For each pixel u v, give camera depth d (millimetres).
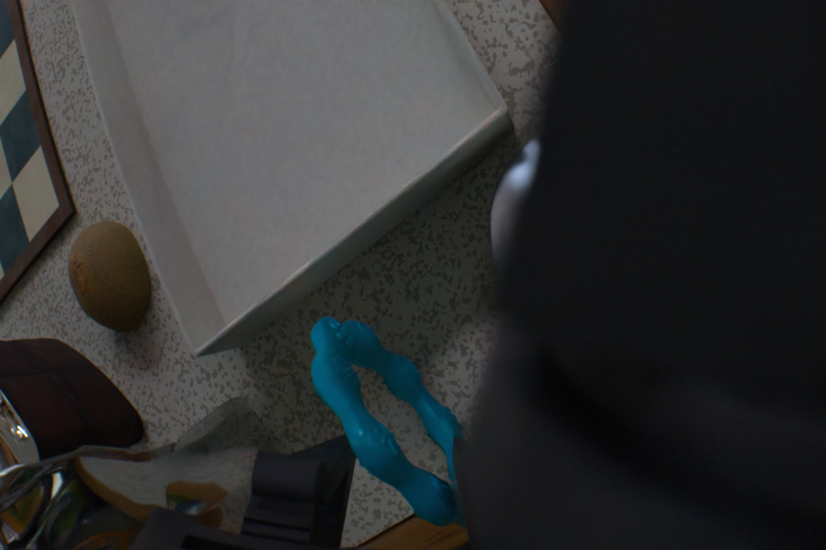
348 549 119
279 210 315
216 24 338
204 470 234
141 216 279
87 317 314
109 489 164
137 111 329
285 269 309
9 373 230
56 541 127
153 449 203
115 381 305
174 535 122
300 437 294
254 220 315
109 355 309
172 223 307
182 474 219
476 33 328
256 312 265
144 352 308
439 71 322
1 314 319
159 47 339
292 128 323
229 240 314
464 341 299
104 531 154
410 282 306
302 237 311
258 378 301
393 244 311
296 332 305
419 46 325
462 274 305
